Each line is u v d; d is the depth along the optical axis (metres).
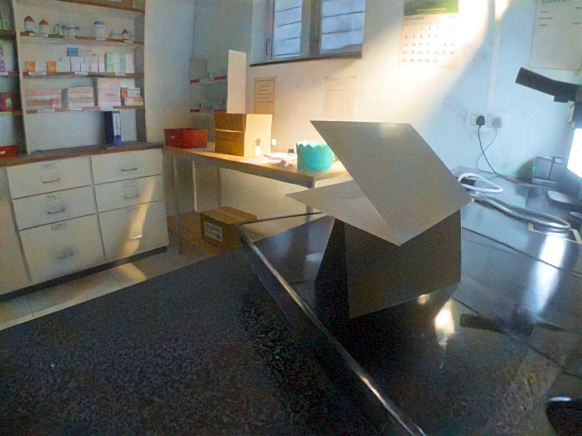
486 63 1.151
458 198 0.248
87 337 0.209
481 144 1.256
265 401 0.173
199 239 2.289
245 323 0.246
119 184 1.956
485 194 0.773
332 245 0.272
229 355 0.210
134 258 2.244
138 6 1.977
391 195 0.194
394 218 0.180
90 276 1.979
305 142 1.526
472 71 1.202
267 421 0.159
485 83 1.178
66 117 1.901
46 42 1.632
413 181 0.222
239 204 2.529
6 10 1.359
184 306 0.262
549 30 0.945
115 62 1.969
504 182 0.997
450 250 0.295
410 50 1.365
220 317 0.251
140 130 2.286
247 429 0.153
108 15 1.888
